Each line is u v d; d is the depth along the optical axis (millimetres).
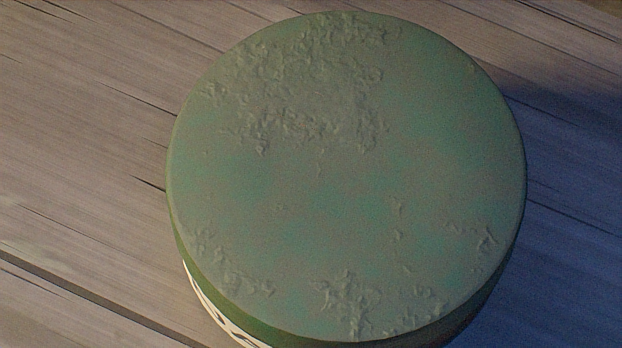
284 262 410
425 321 404
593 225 453
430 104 428
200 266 410
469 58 434
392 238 413
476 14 480
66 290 444
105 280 445
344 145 423
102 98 468
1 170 458
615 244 451
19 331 439
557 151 462
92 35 476
